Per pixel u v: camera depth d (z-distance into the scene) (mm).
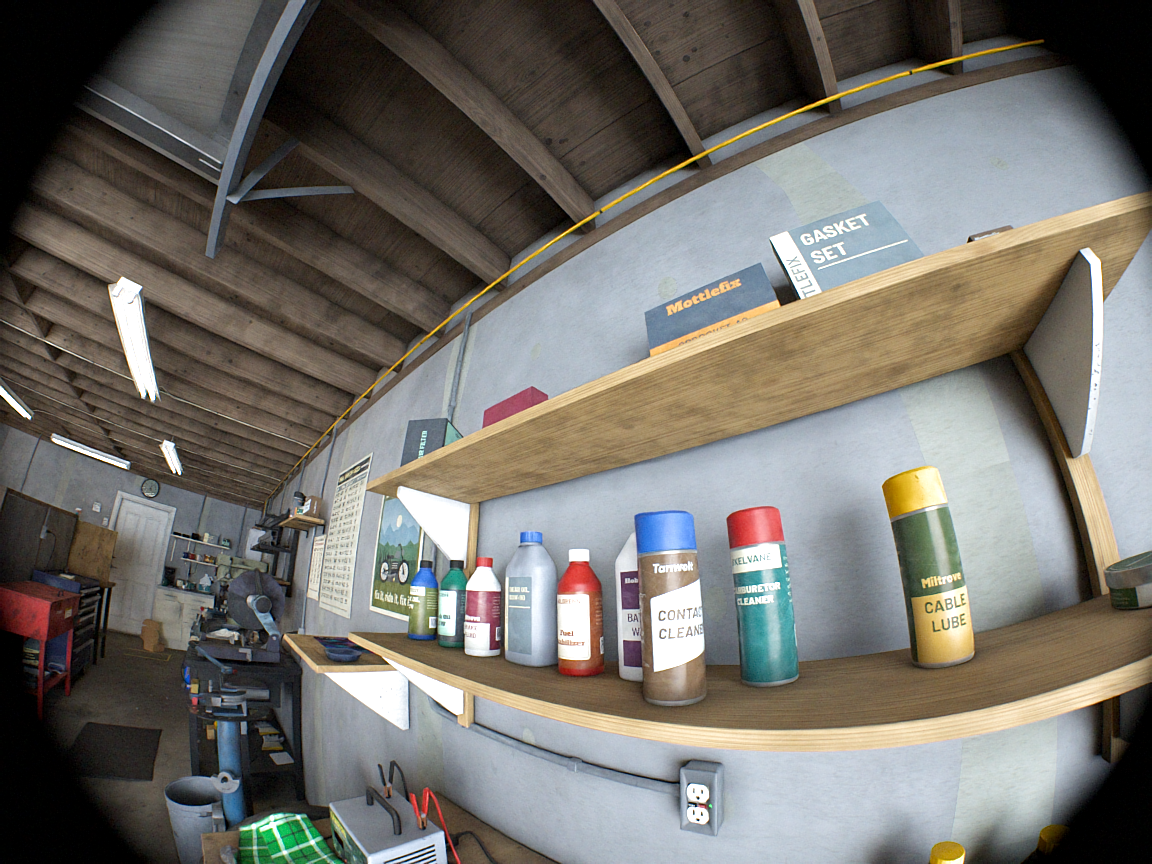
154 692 1544
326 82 596
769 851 293
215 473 3180
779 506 491
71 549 1463
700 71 682
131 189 585
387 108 721
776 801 327
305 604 1723
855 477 434
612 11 462
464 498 846
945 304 253
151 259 887
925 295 248
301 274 1230
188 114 334
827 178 586
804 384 403
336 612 1353
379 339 1600
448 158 911
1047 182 272
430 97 720
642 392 420
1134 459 167
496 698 356
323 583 1568
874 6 396
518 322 1101
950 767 218
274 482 3541
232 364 1508
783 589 341
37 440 1764
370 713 971
